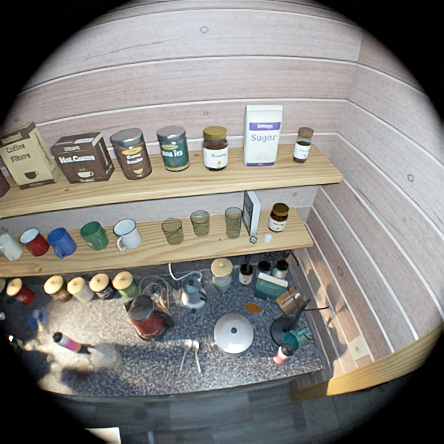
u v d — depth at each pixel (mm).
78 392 809
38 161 558
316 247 1007
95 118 612
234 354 852
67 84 526
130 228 859
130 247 824
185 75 567
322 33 513
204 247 842
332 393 882
